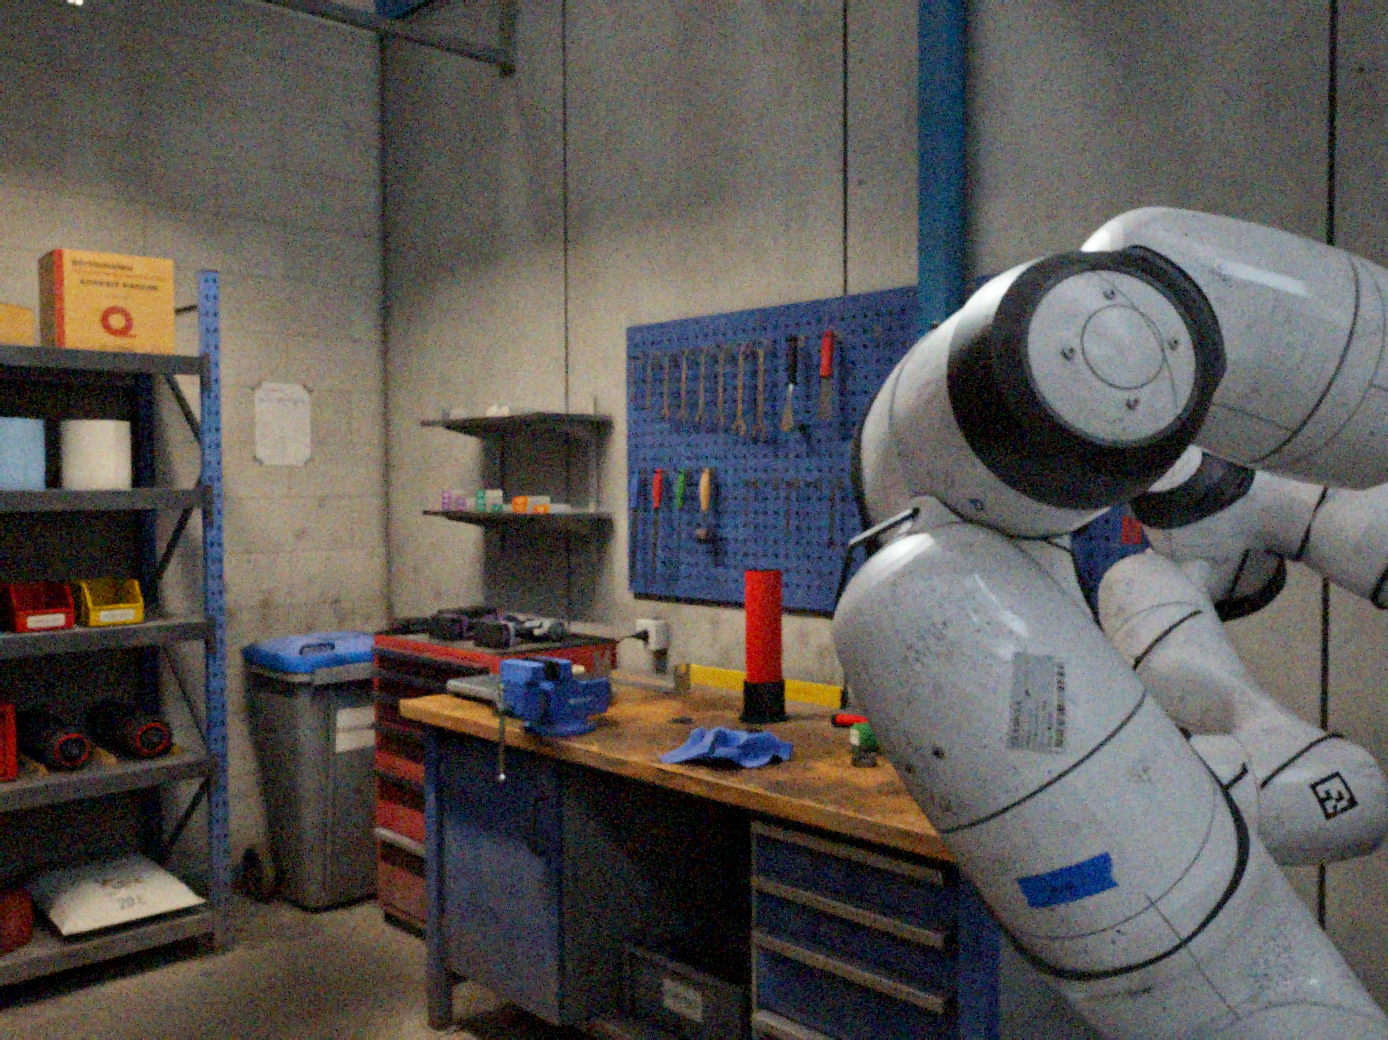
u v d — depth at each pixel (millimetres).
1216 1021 528
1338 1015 506
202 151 4278
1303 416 552
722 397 3353
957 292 2820
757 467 3317
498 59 4084
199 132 4269
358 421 4711
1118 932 478
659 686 3402
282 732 4108
